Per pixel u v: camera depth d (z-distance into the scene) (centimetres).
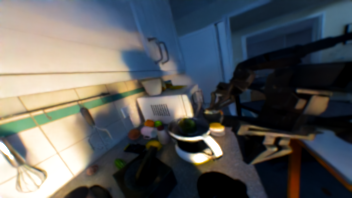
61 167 36.8
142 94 83.6
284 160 86.0
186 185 28.7
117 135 58.2
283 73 14.7
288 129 13.8
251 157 17.4
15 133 29.8
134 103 74.0
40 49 14.8
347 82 11.3
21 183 29.3
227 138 44.2
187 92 58.4
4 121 28.5
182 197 26.0
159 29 55.0
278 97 14.6
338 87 10.7
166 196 26.4
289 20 180.8
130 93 72.1
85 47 20.3
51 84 15.5
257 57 28.9
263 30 198.0
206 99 96.1
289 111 14.2
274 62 26.8
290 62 26.0
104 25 25.0
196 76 92.6
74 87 18.0
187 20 131.4
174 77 102.7
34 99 33.8
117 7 29.9
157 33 52.9
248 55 408.4
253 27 203.7
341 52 168.8
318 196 70.0
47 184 33.4
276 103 14.7
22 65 13.2
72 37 19.2
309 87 12.6
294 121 13.5
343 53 168.3
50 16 16.4
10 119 29.4
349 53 165.8
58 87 16.1
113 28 27.4
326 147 29.2
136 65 33.3
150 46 43.3
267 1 96.2
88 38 21.6
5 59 12.1
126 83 70.2
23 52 13.4
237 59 230.8
